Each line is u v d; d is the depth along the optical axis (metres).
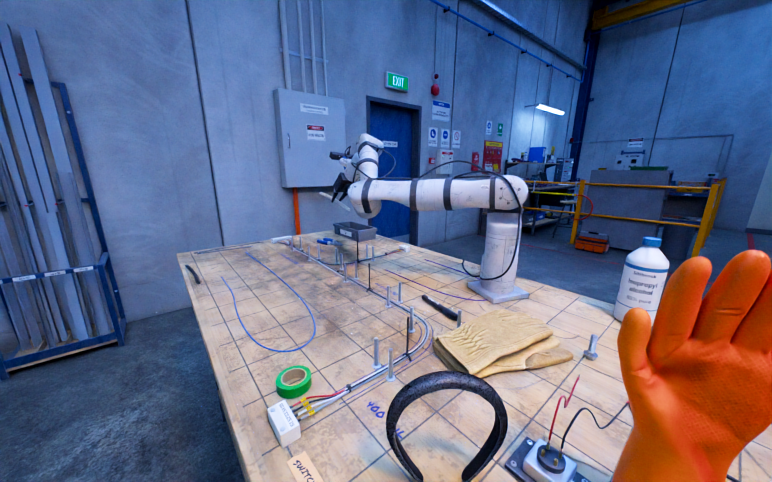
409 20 3.492
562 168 6.999
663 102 6.225
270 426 0.409
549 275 3.364
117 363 1.841
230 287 0.882
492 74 4.755
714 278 3.284
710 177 5.794
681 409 0.245
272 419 0.397
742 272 0.211
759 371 0.217
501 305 0.771
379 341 0.610
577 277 3.305
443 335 0.573
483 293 0.814
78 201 1.912
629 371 0.257
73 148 1.952
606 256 4.093
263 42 2.548
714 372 0.229
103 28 1.931
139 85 2.097
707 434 0.239
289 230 3.046
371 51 3.247
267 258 1.164
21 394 1.588
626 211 4.195
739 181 5.595
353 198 0.849
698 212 6.086
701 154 5.921
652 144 6.473
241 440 0.388
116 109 2.046
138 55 2.063
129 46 2.025
